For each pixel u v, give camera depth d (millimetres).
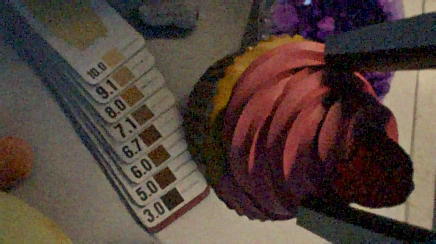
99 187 245
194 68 275
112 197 244
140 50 257
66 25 255
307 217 110
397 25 95
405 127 270
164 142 248
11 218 171
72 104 255
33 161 242
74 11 259
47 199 241
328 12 225
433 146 269
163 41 280
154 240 237
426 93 282
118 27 258
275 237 242
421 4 303
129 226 239
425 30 89
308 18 225
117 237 237
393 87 279
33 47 264
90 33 255
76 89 251
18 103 260
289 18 204
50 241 169
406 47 93
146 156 245
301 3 207
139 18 274
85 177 247
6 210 172
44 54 257
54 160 249
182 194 243
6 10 269
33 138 253
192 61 277
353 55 105
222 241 239
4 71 266
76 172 248
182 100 267
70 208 240
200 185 246
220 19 289
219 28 286
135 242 236
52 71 259
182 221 242
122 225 239
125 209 242
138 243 236
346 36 107
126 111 245
